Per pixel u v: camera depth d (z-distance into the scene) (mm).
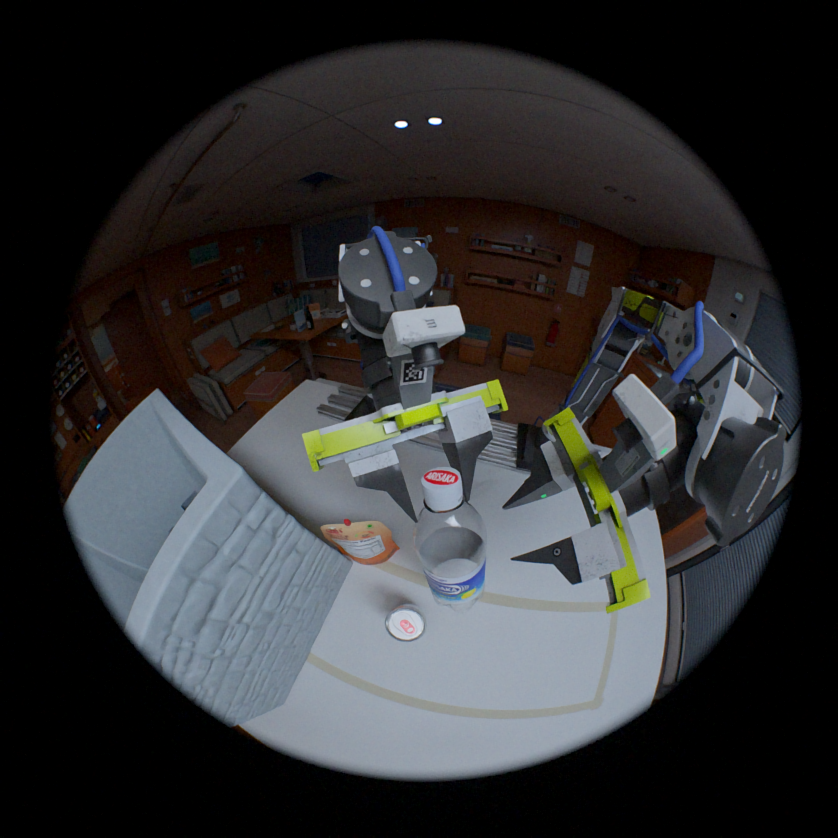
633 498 98
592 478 122
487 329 2560
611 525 101
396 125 414
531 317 2389
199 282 1382
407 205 1875
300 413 707
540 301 2221
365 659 210
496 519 453
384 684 171
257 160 403
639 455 86
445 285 2367
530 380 2475
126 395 1685
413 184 1334
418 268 117
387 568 364
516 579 340
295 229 2286
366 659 210
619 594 71
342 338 2387
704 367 60
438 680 182
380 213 2000
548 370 2715
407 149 675
